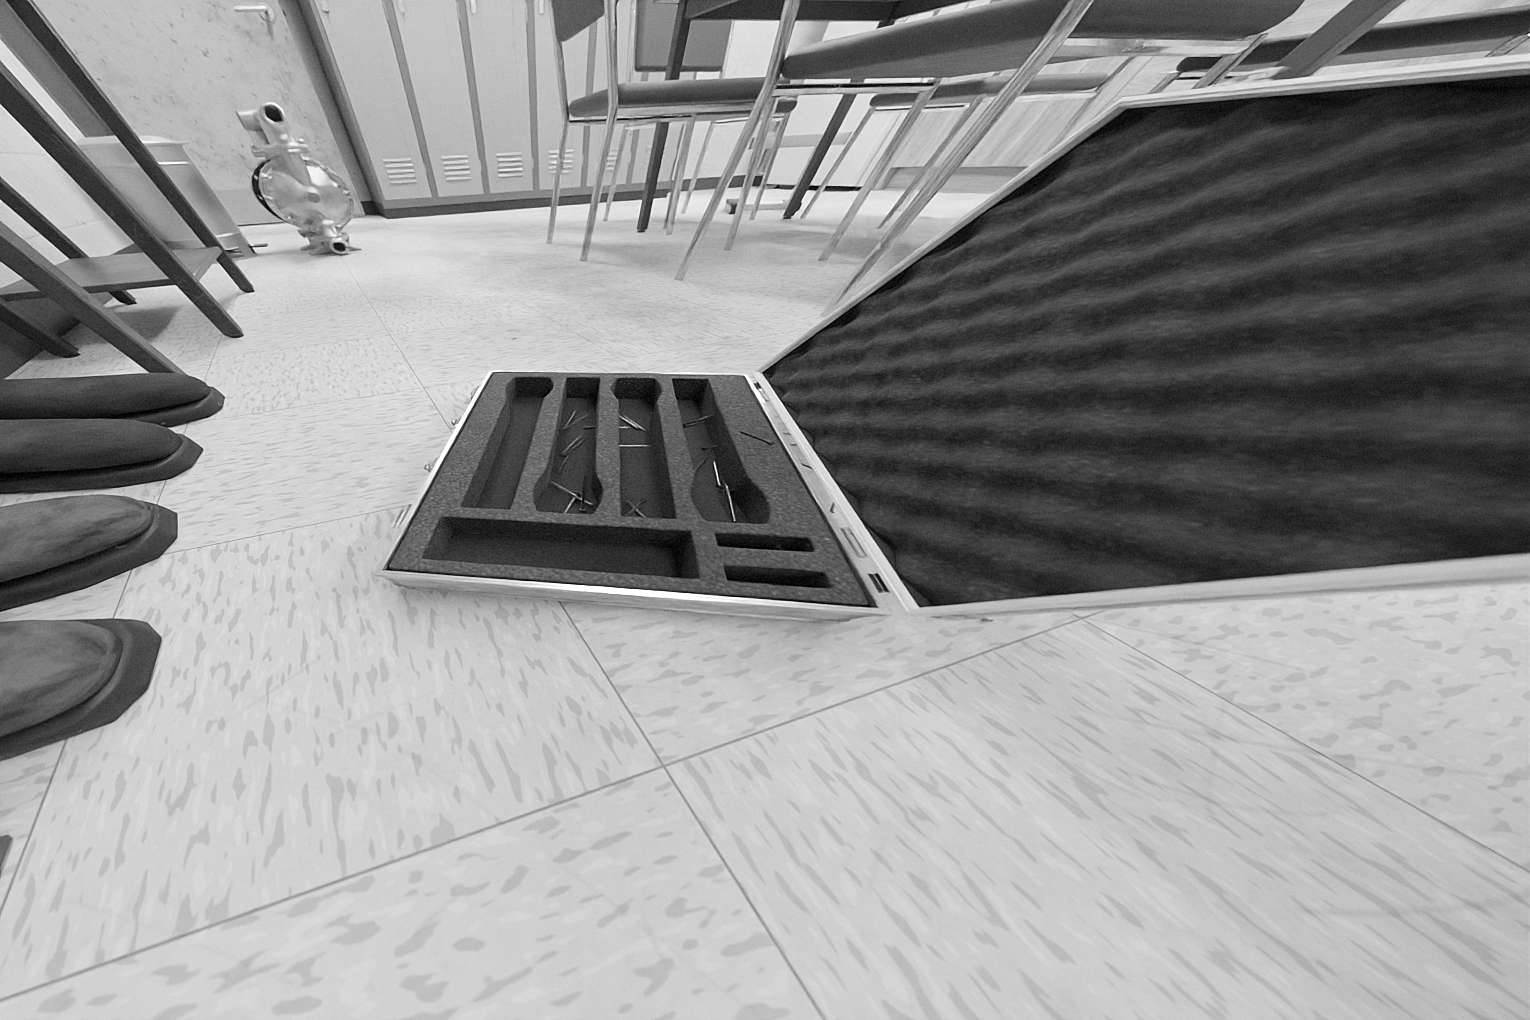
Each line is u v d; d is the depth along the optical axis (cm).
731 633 26.9
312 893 18.1
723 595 24.5
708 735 22.3
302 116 203.5
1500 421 12.0
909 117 79.8
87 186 54.2
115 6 162.2
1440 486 12.3
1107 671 24.1
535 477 33.8
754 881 17.8
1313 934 16.0
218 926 17.4
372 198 251.0
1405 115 15.6
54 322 84.6
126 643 25.6
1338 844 18.0
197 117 195.2
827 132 144.9
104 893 18.4
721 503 35.7
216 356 71.7
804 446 34.8
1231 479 15.6
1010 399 23.3
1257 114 19.2
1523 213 12.8
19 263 41.7
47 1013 15.8
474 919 17.3
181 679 26.0
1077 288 22.9
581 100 104.3
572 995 15.6
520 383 50.5
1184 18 46.0
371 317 86.1
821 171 253.2
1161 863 17.7
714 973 15.9
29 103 46.8
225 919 17.6
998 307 26.4
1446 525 12.0
